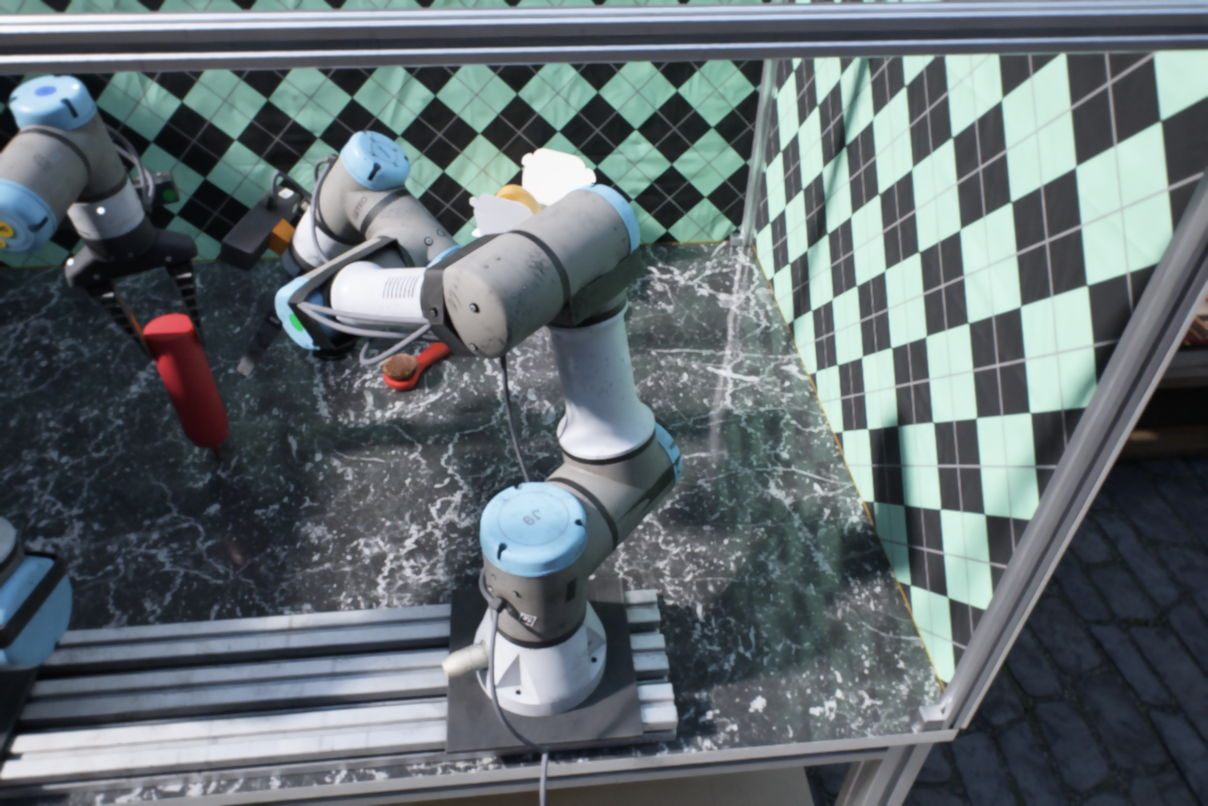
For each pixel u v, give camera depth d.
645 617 0.918
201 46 0.390
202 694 0.843
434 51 0.397
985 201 0.774
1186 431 2.293
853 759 0.916
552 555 0.712
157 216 1.427
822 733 0.867
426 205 1.461
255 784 0.820
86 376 1.257
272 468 1.126
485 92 1.348
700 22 0.400
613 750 0.850
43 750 0.801
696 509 1.086
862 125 1.038
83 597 0.973
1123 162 0.596
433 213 1.472
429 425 1.192
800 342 1.316
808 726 0.873
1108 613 1.896
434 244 0.833
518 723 0.820
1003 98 0.737
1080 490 0.649
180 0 1.222
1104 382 0.597
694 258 1.522
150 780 0.808
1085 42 0.424
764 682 0.908
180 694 0.843
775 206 1.407
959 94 0.809
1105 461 0.629
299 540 1.039
